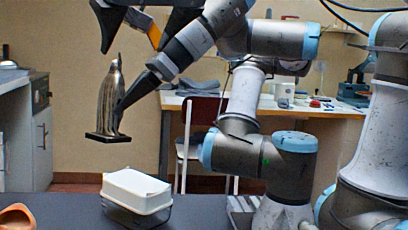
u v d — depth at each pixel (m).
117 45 2.589
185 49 0.555
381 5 2.770
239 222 0.795
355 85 2.585
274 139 0.713
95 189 2.686
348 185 0.459
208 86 2.493
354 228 0.438
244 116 0.754
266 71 0.837
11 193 0.952
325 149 2.482
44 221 0.829
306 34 0.602
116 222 0.848
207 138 0.744
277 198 0.715
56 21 2.505
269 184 0.729
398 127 0.431
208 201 0.993
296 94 2.645
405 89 0.419
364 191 0.442
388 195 0.432
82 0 2.498
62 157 2.708
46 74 2.421
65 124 2.660
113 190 0.827
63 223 0.827
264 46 0.627
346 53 2.815
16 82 1.681
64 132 2.671
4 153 2.196
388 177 0.439
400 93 0.425
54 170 2.721
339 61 2.822
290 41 0.610
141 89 0.534
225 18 0.562
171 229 0.836
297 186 0.699
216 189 2.850
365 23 2.784
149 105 2.708
